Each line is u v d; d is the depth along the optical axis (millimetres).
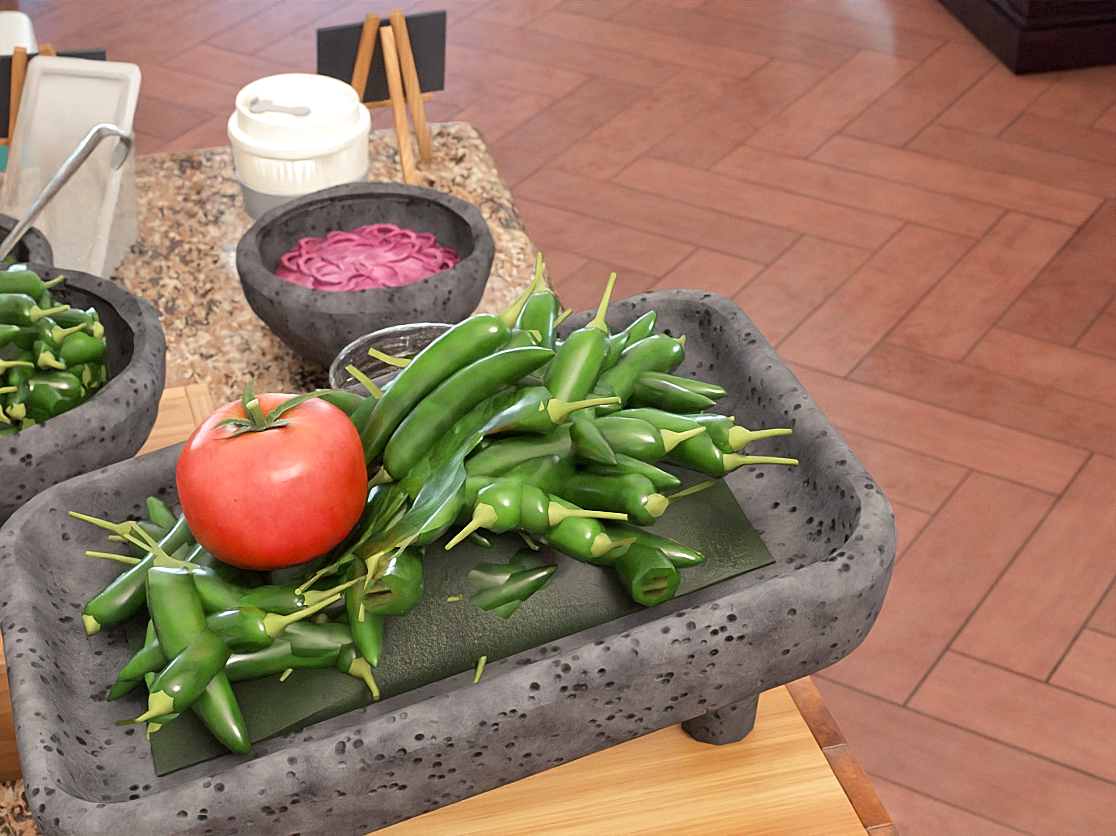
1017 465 2886
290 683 727
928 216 3512
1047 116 3842
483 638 723
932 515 2789
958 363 3114
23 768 698
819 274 3348
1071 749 2399
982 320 3220
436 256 1294
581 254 3413
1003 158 3696
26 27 3362
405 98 1546
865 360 3124
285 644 725
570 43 4152
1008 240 3438
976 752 2397
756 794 824
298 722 717
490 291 1412
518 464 728
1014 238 3444
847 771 834
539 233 3476
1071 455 2906
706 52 4107
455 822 813
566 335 853
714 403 772
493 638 723
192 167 1578
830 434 763
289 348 1270
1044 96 3916
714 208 3545
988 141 3755
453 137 1617
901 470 2879
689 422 735
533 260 1453
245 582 773
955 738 2417
